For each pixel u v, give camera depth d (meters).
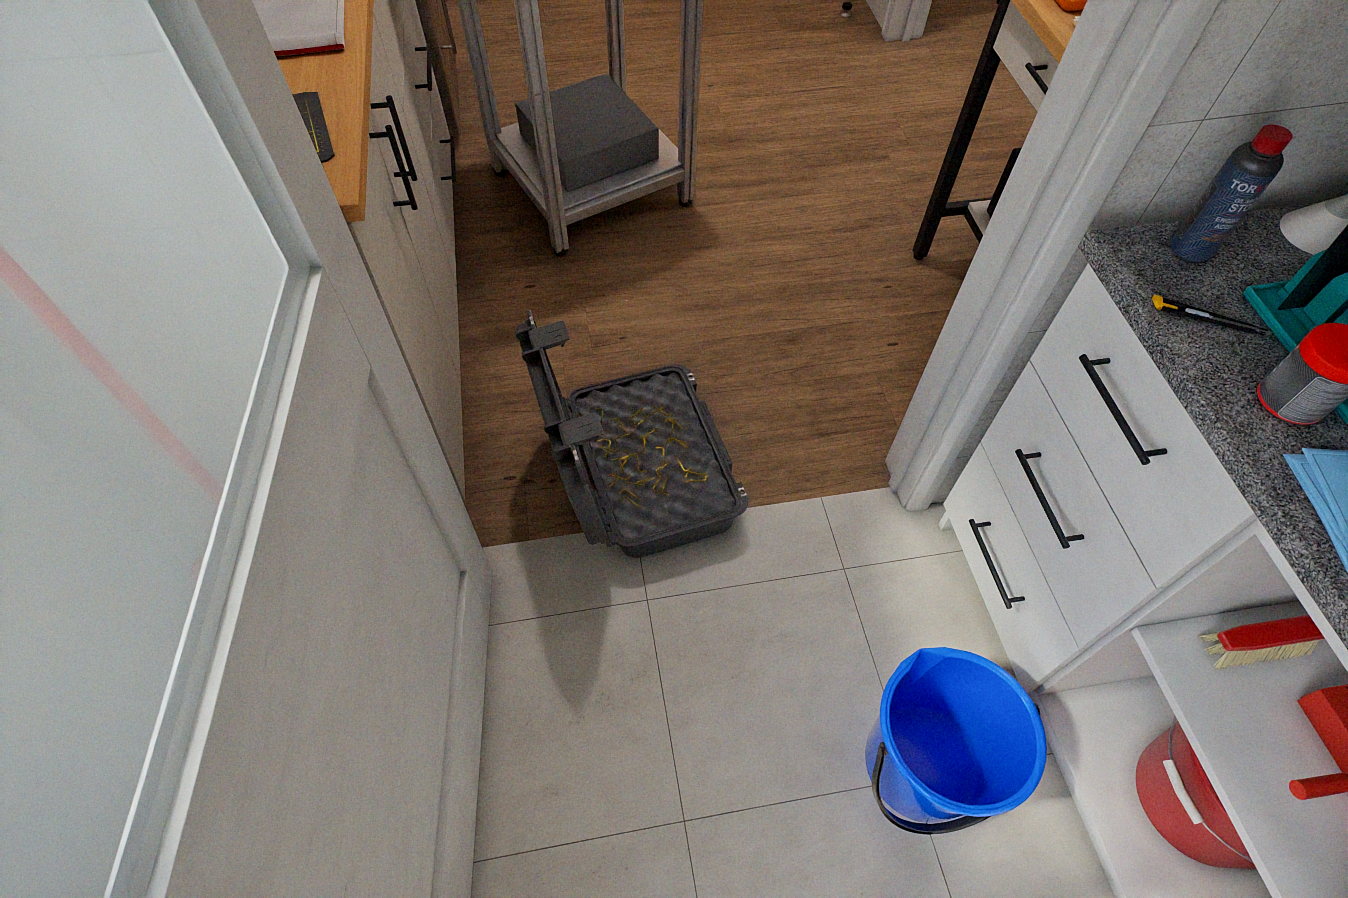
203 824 0.597
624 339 2.176
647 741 1.594
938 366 1.608
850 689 1.657
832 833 1.508
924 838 1.506
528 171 2.327
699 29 2.028
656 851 1.487
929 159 2.617
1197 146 1.115
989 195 2.522
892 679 1.398
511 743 1.589
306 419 0.814
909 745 1.590
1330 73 1.053
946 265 2.349
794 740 1.599
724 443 1.992
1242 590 1.179
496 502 1.890
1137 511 1.156
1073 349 1.249
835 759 1.581
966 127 1.993
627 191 2.301
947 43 2.989
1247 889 1.367
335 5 1.384
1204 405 0.968
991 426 1.527
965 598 1.772
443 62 2.403
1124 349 1.136
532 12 1.768
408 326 1.439
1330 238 1.100
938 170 2.587
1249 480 0.919
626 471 1.842
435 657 1.319
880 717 1.367
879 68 2.898
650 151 2.329
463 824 1.405
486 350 2.148
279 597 0.734
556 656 1.687
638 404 1.953
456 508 1.461
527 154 2.369
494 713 1.621
